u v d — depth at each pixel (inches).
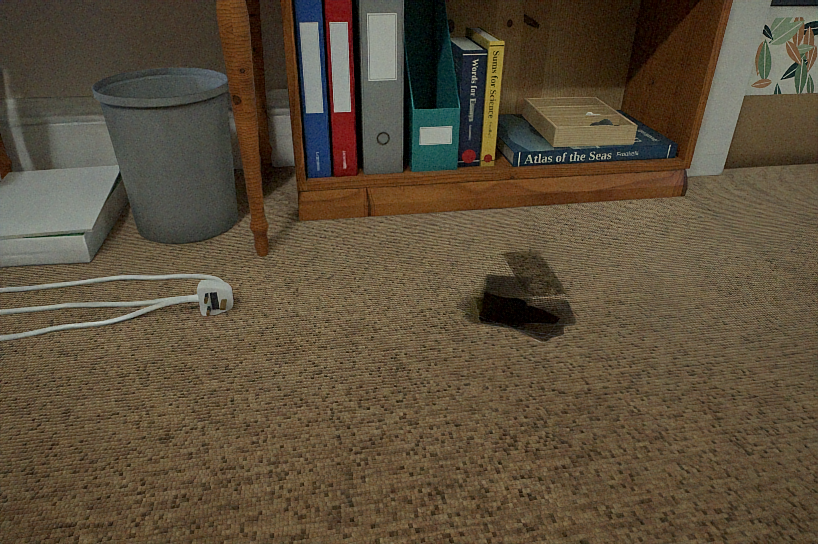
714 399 29.39
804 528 23.24
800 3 56.19
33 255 39.19
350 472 25.30
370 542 22.51
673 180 49.69
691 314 35.64
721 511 23.86
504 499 24.23
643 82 53.99
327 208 45.48
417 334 33.63
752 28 48.51
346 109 42.85
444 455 26.16
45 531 22.74
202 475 25.08
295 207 47.85
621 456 26.22
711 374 30.99
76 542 22.36
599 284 38.41
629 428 27.66
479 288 37.84
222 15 32.99
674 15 48.85
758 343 33.29
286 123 53.59
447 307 35.97
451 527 23.10
